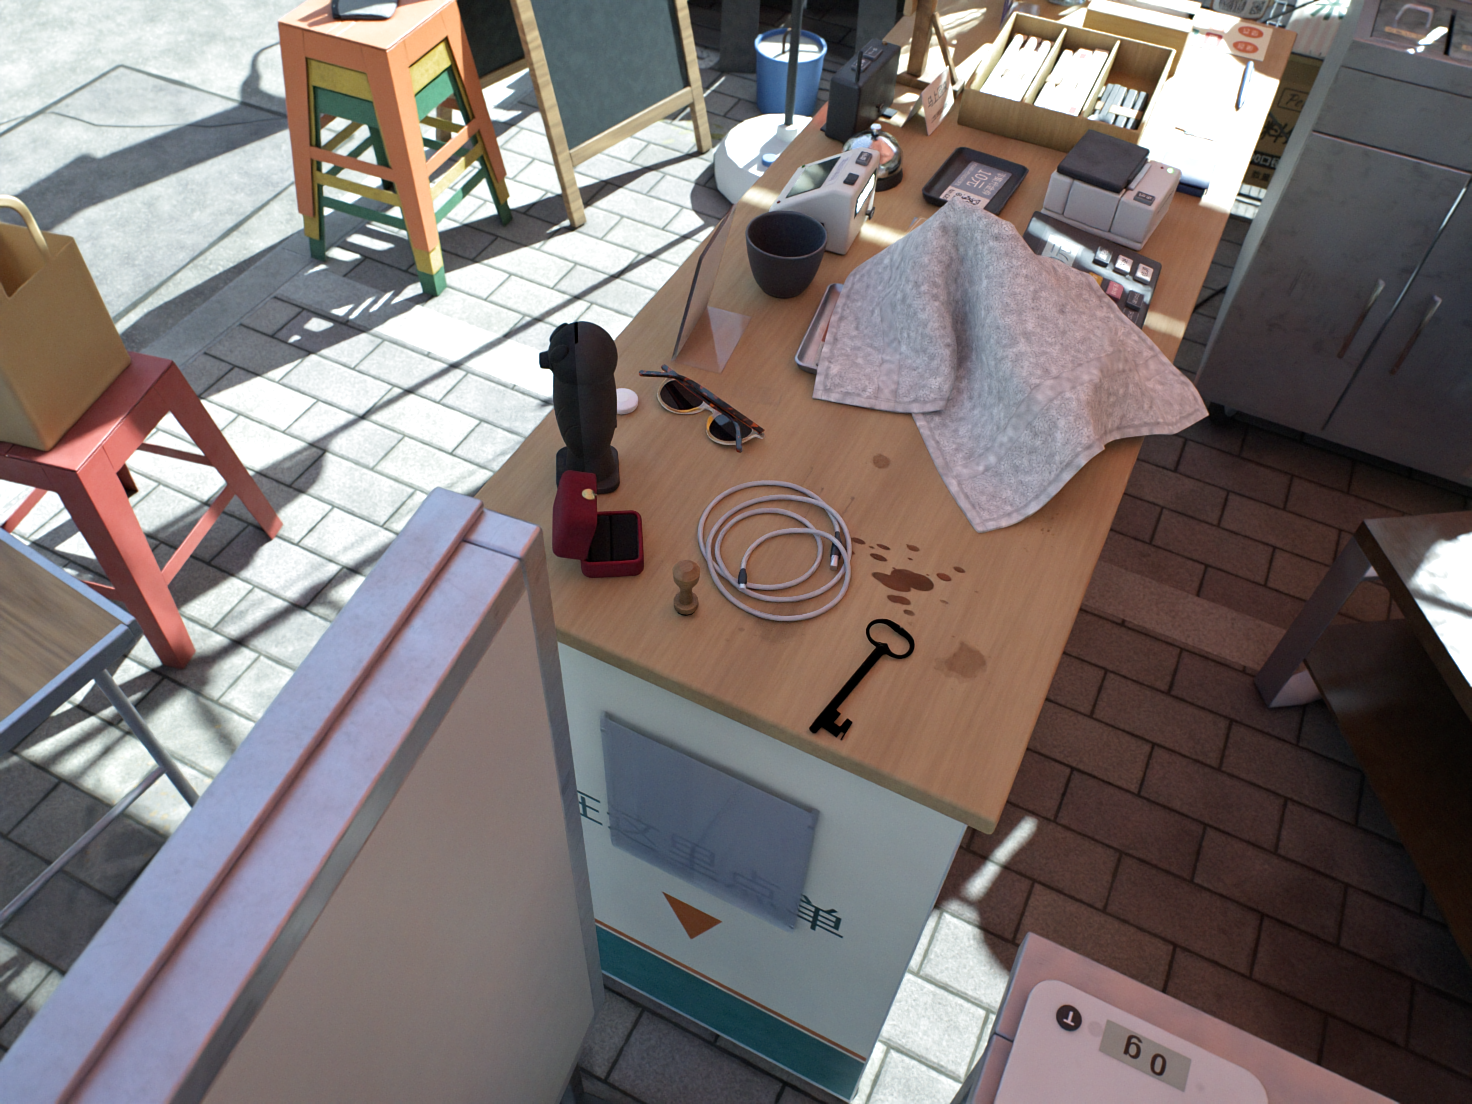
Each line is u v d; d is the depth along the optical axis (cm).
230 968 54.1
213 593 211.7
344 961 63.4
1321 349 219.3
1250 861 185.7
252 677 200.4
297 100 246.8
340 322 262.3
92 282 173.8
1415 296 204.5
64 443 174.1
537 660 79.0
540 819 90.7
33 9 350.4
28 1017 162.7
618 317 267.5
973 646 99.9
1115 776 194.8
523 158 308.8
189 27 347.2
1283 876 184.3
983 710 95.7
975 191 144.8
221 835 57.5
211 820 58.0
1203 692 206.5
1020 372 110.4
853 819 101.9
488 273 276.1
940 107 155.0
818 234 128.3
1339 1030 169.0
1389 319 209.6
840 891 113.0
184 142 306.8
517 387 250.8
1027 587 104.4
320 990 61.5
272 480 230.3
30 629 139.0
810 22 365.7
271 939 55.1
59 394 172.3
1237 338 225.5
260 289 268.4
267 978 55.5
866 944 118.8
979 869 182.9
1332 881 184.1
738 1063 162.6
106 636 138.7
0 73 325.8
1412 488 242.0
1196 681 208.0
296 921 56.6
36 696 133.2
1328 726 203.0
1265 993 172.1
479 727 72.3
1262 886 183.1
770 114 326.3
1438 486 242.7
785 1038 150.3
